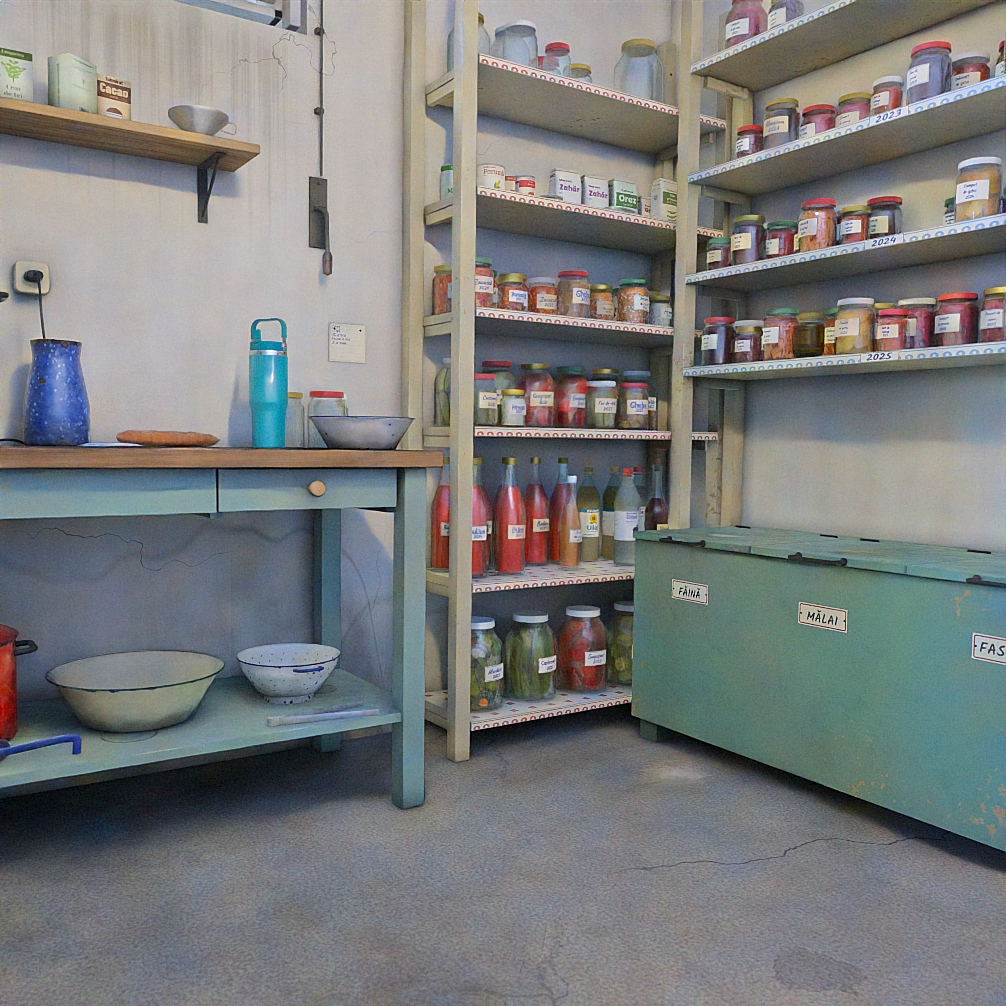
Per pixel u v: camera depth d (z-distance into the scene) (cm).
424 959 152.1
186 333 233.6
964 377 231.4
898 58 244.1
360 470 205.2
